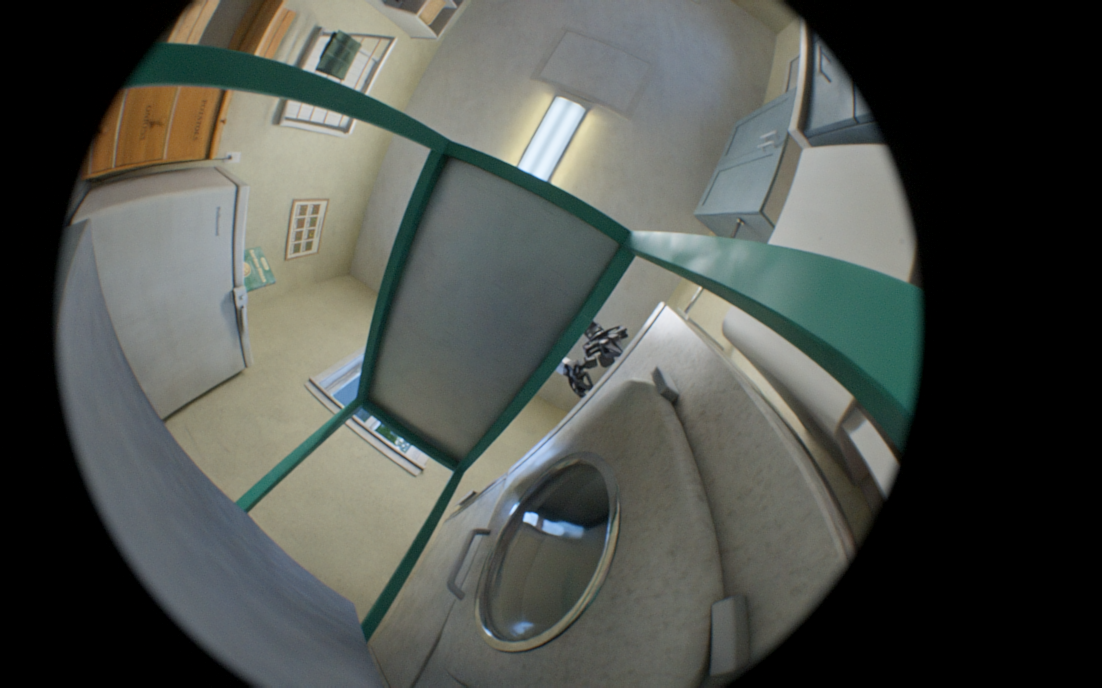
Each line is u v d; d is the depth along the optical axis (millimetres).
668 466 183
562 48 1252
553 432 636
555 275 515
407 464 1301
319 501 880
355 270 2624
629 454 254
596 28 1070
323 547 703
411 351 706
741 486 115
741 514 97
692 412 234
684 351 313
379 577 709
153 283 399
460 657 146
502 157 1788
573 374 822
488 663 116
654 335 429
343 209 2037
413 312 657
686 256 170
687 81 1030
